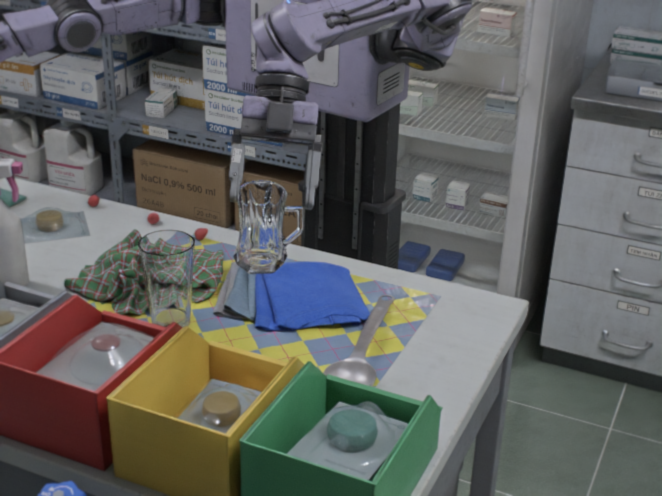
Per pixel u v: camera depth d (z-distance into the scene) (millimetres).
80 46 1894
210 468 1214
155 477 1263
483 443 1806
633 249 2806
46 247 1844
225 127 3374
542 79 2644
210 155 3590
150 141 3690
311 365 1325
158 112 3506
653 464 2731
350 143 2163
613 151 2714
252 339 1587
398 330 1622
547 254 3335
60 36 1863
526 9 2524
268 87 1263
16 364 1358
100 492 1299
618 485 2652
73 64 3607
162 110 3500
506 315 1674
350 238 2259
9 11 4137
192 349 1414
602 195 2780
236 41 1974
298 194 3401
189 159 3552
